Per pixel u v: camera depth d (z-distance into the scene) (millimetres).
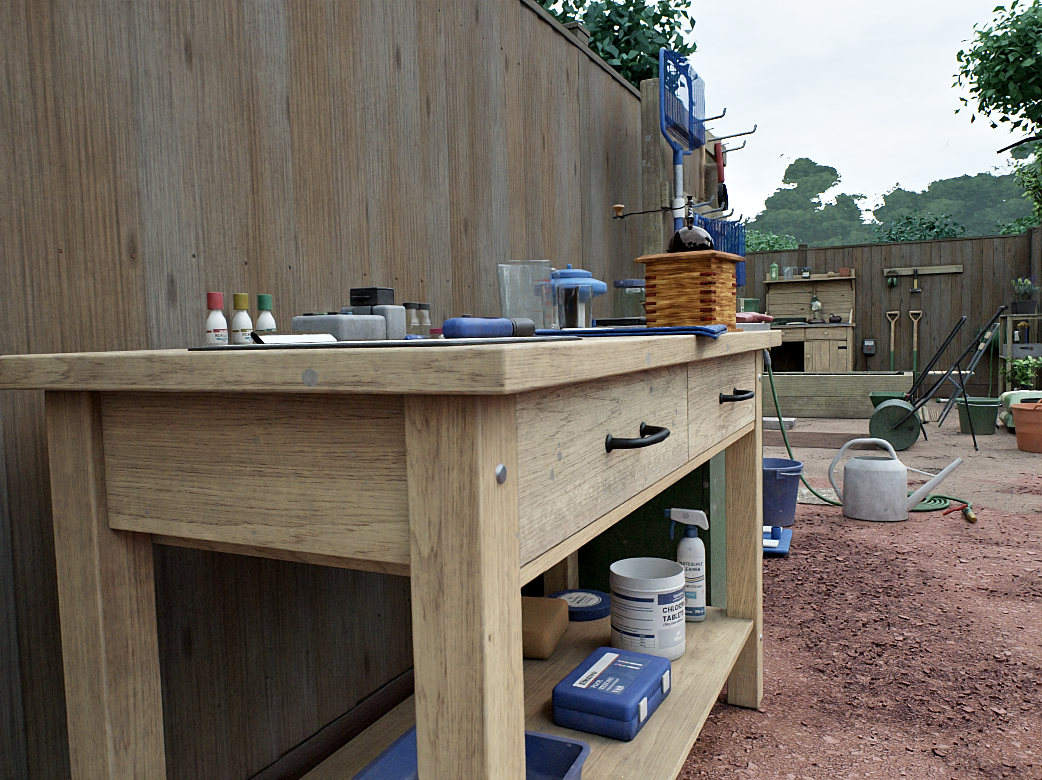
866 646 2164
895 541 3194
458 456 630
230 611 1265
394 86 1657
